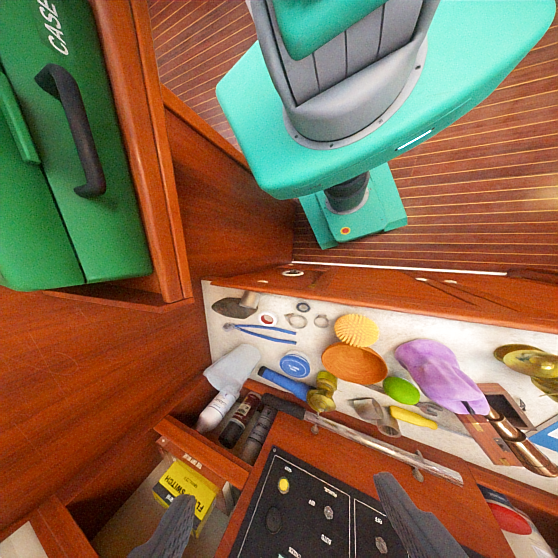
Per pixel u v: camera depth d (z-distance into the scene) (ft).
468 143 2.482
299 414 1.314
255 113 0.940
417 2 0.437
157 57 3.932
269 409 1.673
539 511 1.012
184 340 1.576
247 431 1.670
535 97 2.147
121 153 0.529
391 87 0.622
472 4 0.572
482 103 2.323
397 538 0.810
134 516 1.133
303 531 0.824
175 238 0.591
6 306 0.700
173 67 3.857
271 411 1.655
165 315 1.357
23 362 0.764
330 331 1.238
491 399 0.951
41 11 0.368
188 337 1.614
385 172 2.635
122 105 0.418
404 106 0.708
